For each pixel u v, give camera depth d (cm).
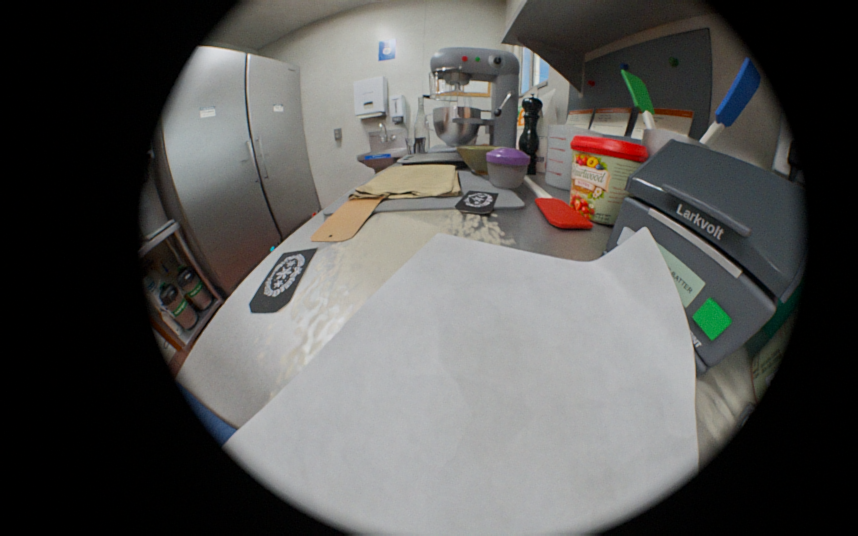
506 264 15.1
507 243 18.0
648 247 9.4
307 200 156.4
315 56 96.2
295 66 89.6
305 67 99.4
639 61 23.5
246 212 80.2
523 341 9.1
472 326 10.0
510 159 28.3
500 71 58.4
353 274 13.3
